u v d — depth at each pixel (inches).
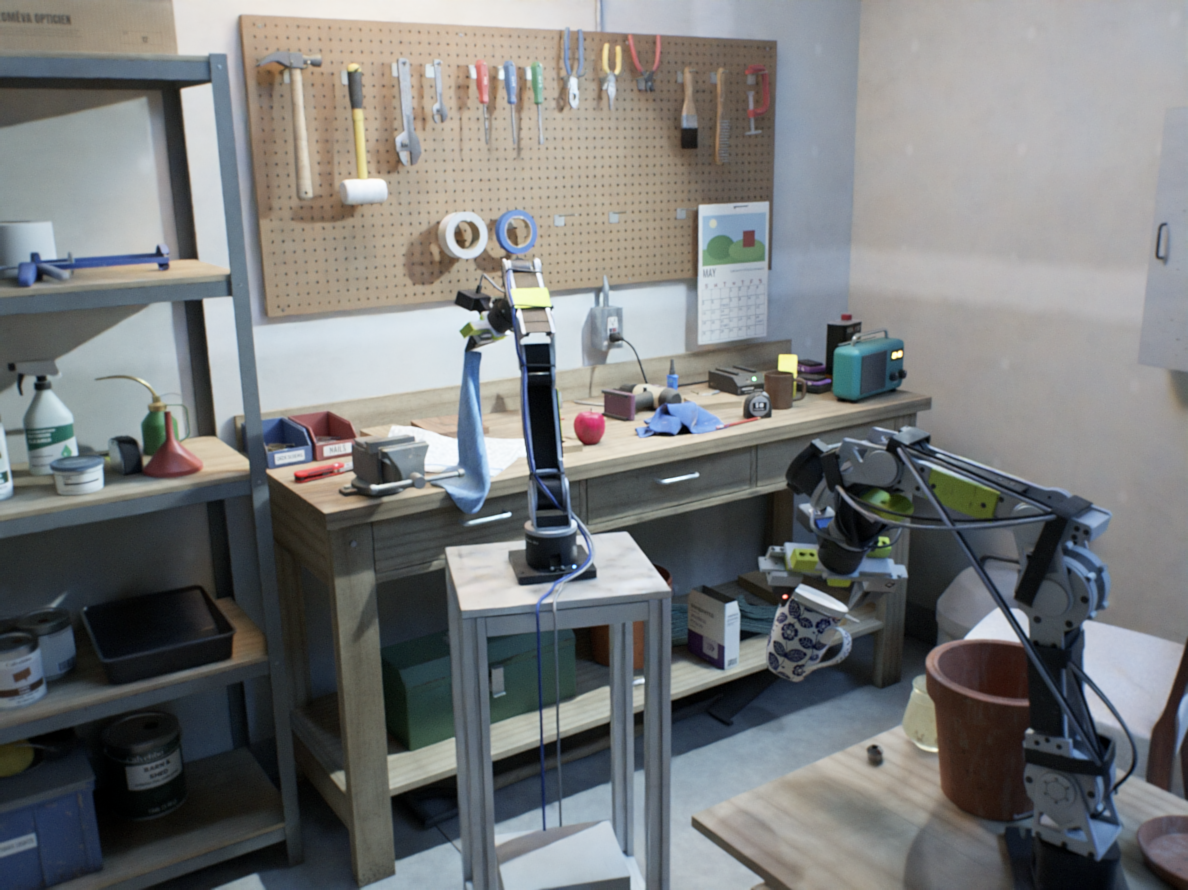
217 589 109.41
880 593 59.86
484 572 80.60
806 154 139.66
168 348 102.36
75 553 101.60
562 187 120.38
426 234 112.89
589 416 106.75
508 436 111.53
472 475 97.38
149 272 90.94
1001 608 46.14
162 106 97.84
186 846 97.94
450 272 115.22
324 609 116.37
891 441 52.35
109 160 96.41
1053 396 125.37
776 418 117.12
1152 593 119.08
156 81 96.85
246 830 100.13
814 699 132.17
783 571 58.38
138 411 102.05
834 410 120.24
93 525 101.95
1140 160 112.83
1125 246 115.58
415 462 88.97
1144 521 118.57
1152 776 87.79
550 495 79.31
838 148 142.39
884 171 140.47
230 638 95.90
